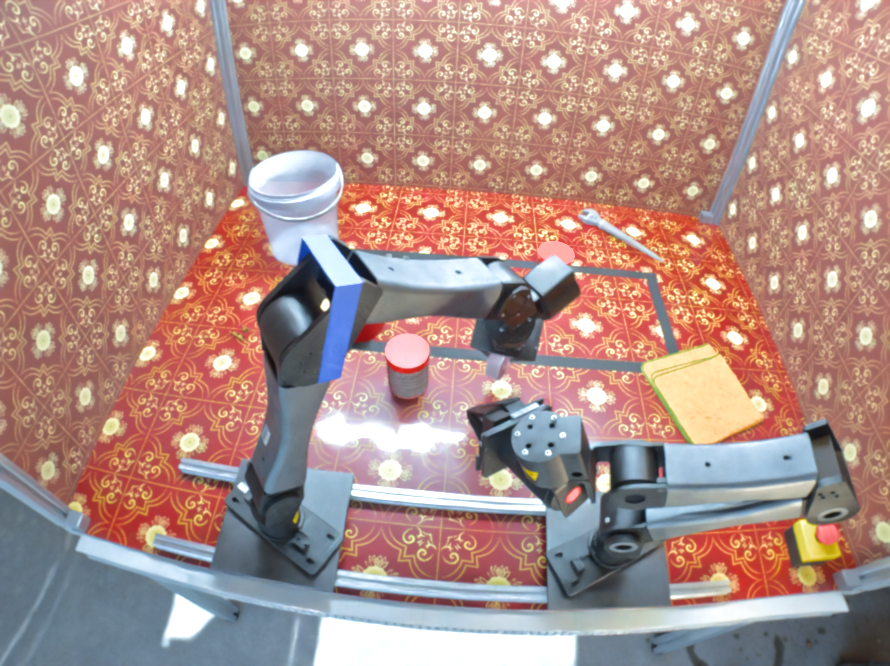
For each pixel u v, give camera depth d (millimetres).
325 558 651
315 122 1238
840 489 404
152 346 943
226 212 1271
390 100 1184
